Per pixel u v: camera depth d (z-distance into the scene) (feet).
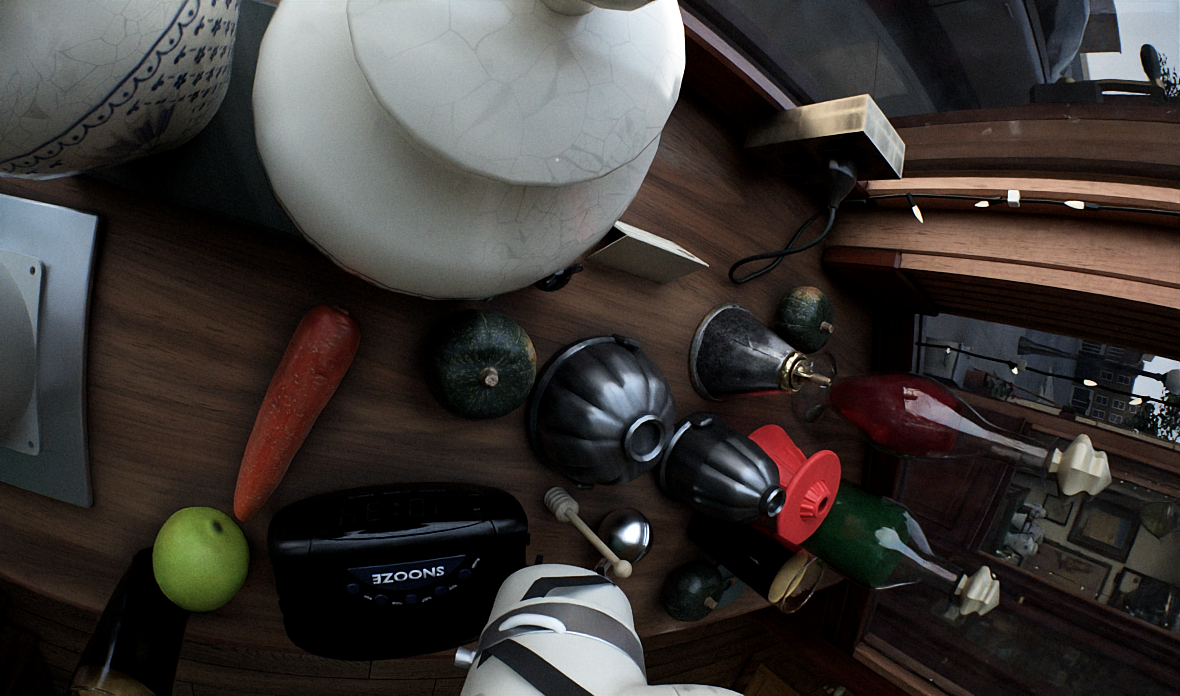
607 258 1.097
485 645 0.515
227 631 0.800
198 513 0.670
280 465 0.756
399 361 0.940
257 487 0.738
